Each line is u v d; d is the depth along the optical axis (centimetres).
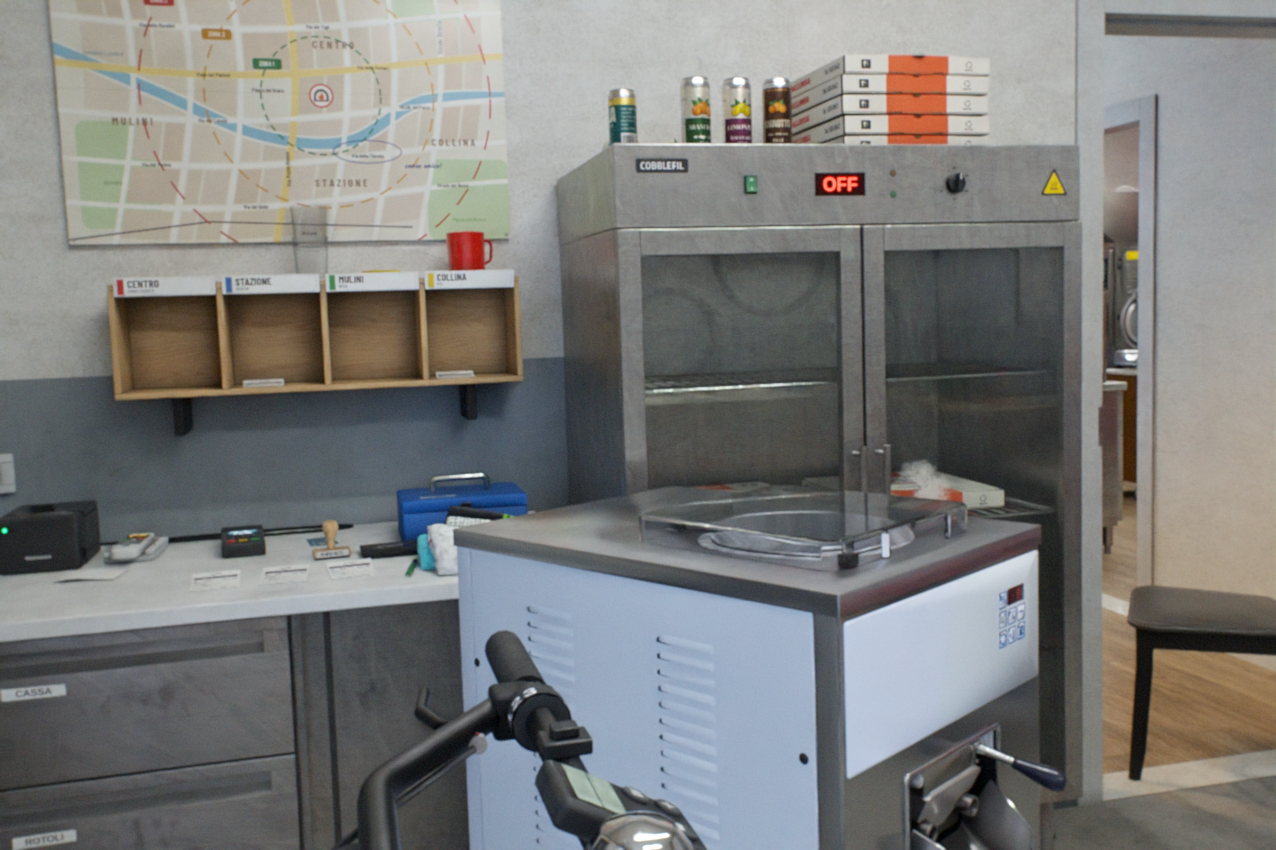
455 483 262.2
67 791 186.2
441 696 200.3
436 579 199.6
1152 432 469.0
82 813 188.2
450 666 200.3
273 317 247.7
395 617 197.3
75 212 237.0
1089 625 306.2
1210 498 441.2
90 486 242.9
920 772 130.9
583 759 147.9
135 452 244.6
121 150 238.3
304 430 252.9
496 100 256.7
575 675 147.6
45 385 239.3
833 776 120.9
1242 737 354.6
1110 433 604.0
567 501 269.1
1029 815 152.4
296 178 247.3
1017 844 139.9
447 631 199.7
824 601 119.5
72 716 185.5
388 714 198.3
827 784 121.6
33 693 183.8
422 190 254.1
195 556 226.9
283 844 195.5
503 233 259.3
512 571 154.5
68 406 240.7
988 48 287.4
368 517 257.8
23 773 184.4
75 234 237.4
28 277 237.0
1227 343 428.7
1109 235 876.0
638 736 140.6
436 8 251.9
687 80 224.8
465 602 162.3
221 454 249.0
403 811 200.2
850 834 121.7
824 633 120.1
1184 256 447.6
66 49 234.4
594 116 263.8
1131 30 308.9
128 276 241.7
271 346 248.0
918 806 133.6
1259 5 304.6
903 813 129.3
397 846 61.1
